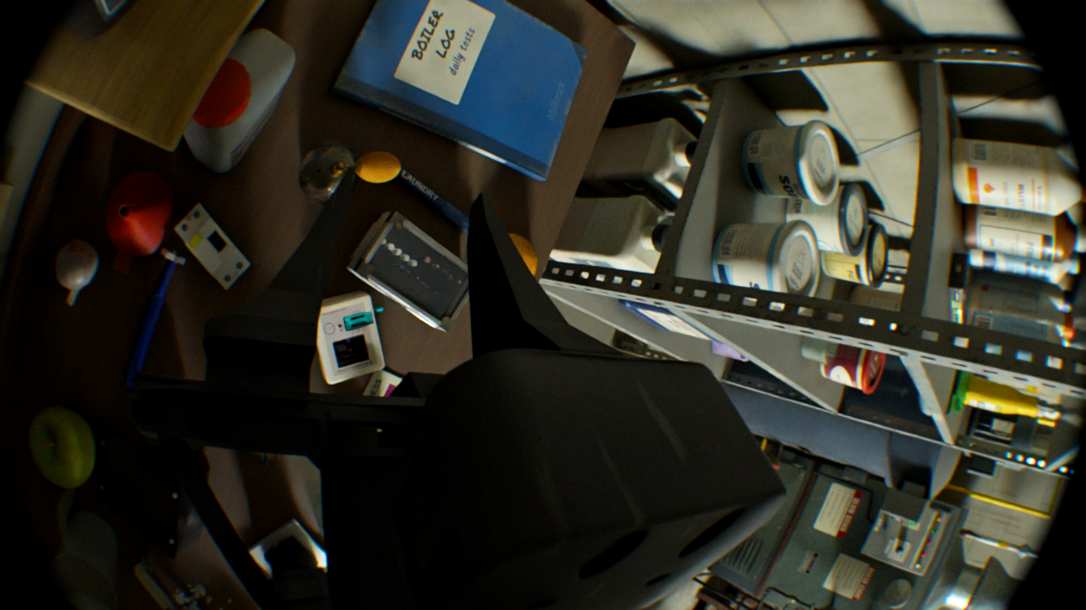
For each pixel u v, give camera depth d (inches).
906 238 38.13
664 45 30.33
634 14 28.27
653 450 2.21
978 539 57.73
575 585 2.23
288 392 4.22
